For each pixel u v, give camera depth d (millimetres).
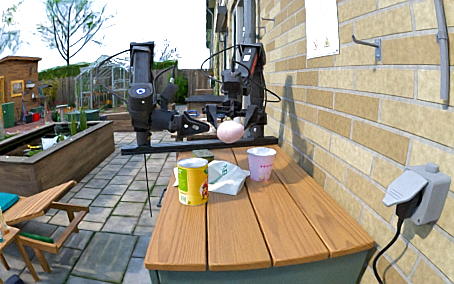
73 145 2707
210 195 666
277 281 427
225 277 414
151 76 864
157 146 1037
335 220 517
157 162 3723
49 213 1986
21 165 1823
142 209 2304
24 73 7990
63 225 1836
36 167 1892
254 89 1082
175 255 412
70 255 1463
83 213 1669
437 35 253
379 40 424
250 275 417
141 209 2301
